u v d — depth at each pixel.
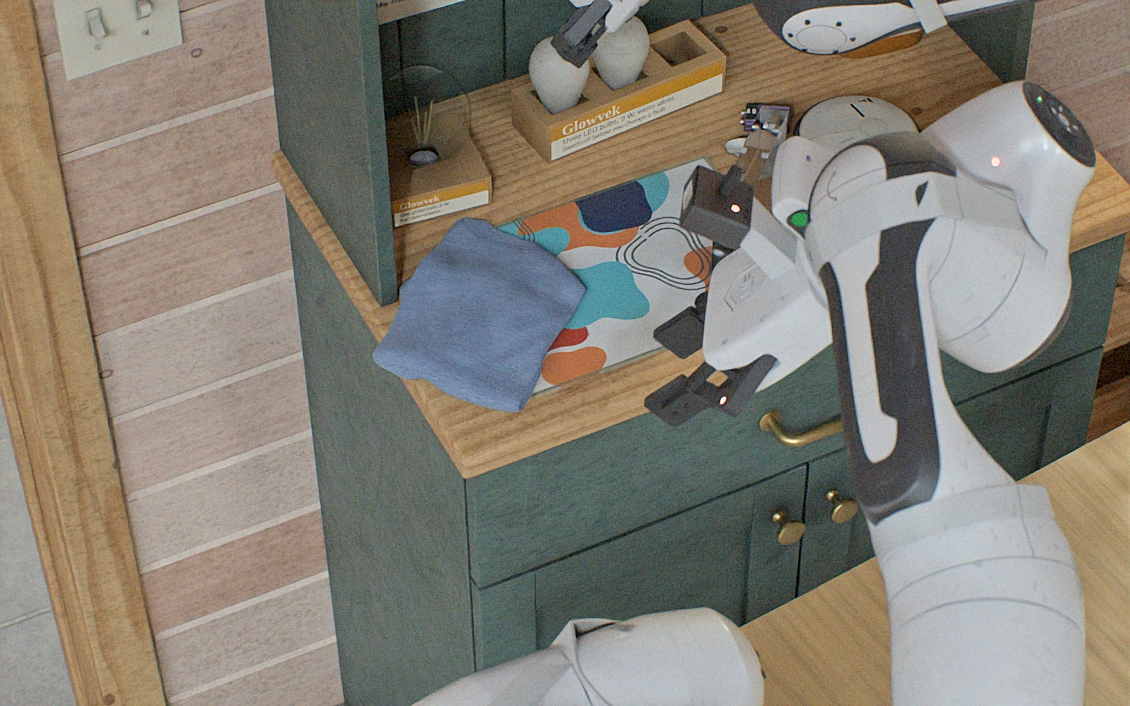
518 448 2.255
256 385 2.728
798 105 2.562
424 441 2.379
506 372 2.284
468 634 2.468
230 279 2.611
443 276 2.363
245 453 2.795
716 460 2.421
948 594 1.416
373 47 2.157
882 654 2.160
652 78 2.519
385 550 2.672
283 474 2.839
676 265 2.398
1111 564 2.224
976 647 1.390
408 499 2.508
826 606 2.197
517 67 2.583
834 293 1.521
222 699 3.049
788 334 1.711
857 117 2.487
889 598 1.461
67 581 2.805
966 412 2.561
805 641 2.171
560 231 2.431
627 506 2.404
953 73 2.596
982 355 1.585
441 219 2.449
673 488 2.418
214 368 2.683
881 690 2.133
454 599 2.473
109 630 2.850
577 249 2.414
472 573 2.386
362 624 2.900
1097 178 2.484
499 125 2.543
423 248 2.421
